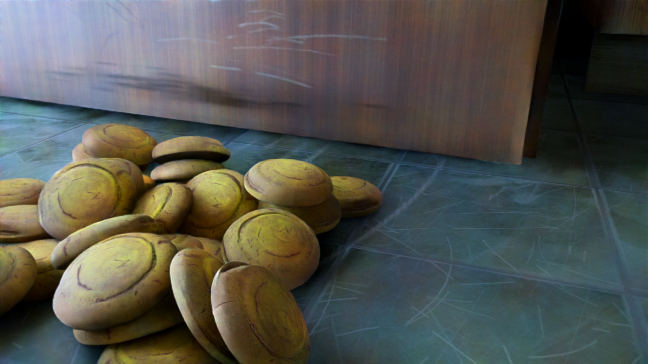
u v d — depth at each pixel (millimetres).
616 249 466
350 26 626
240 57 684
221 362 303
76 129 725
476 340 351
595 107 887
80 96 786
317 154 659
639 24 885
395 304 385
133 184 437
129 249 324
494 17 574
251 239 399
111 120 765
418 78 620
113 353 310
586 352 344
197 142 517
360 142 669
